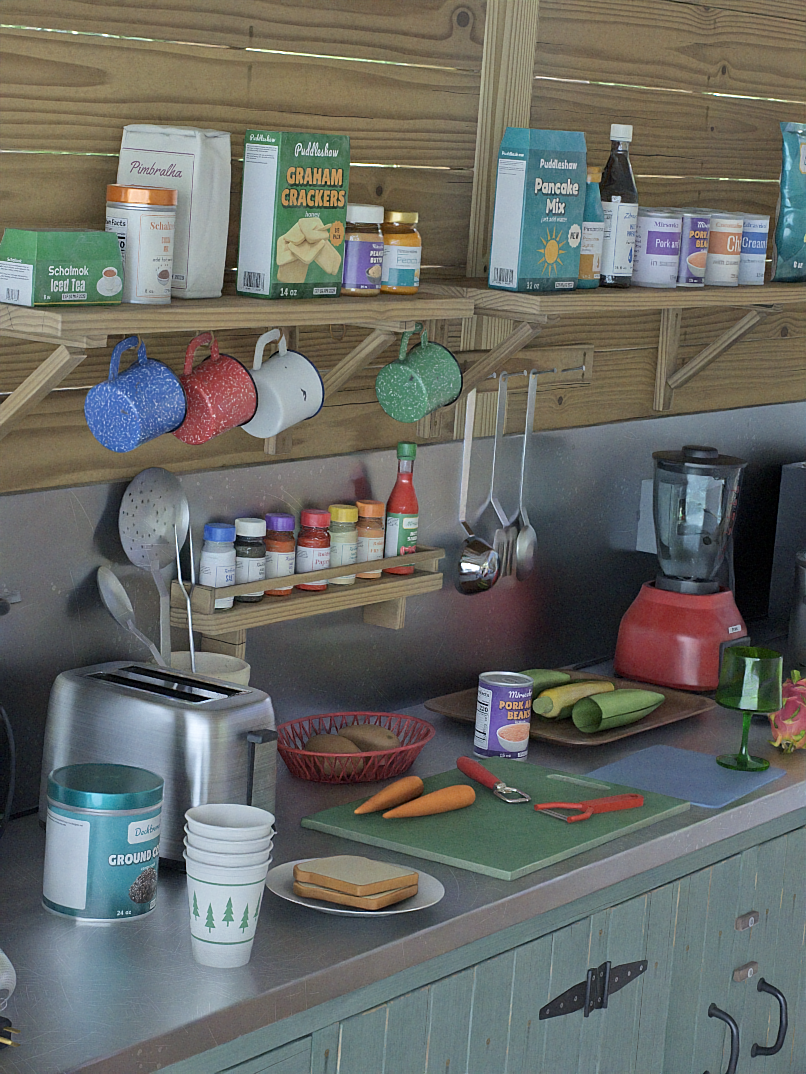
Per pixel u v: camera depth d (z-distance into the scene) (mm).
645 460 4282
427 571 3687
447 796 3204
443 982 2891
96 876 2720
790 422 4712
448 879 2973
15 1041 2376
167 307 2890
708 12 4265
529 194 3535
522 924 3018
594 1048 3215
